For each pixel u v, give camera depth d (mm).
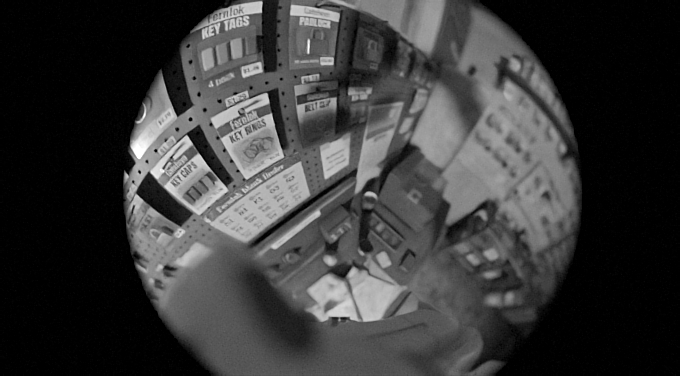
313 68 150
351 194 544
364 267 571
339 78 200
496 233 757
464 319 838
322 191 461
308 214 388
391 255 617
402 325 69
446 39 234
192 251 129
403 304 471
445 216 795
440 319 58
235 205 204
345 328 74
